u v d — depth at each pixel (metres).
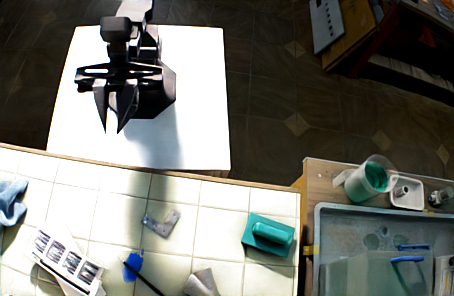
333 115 1.907
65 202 0.630
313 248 0.717
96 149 0.777
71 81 0.839
